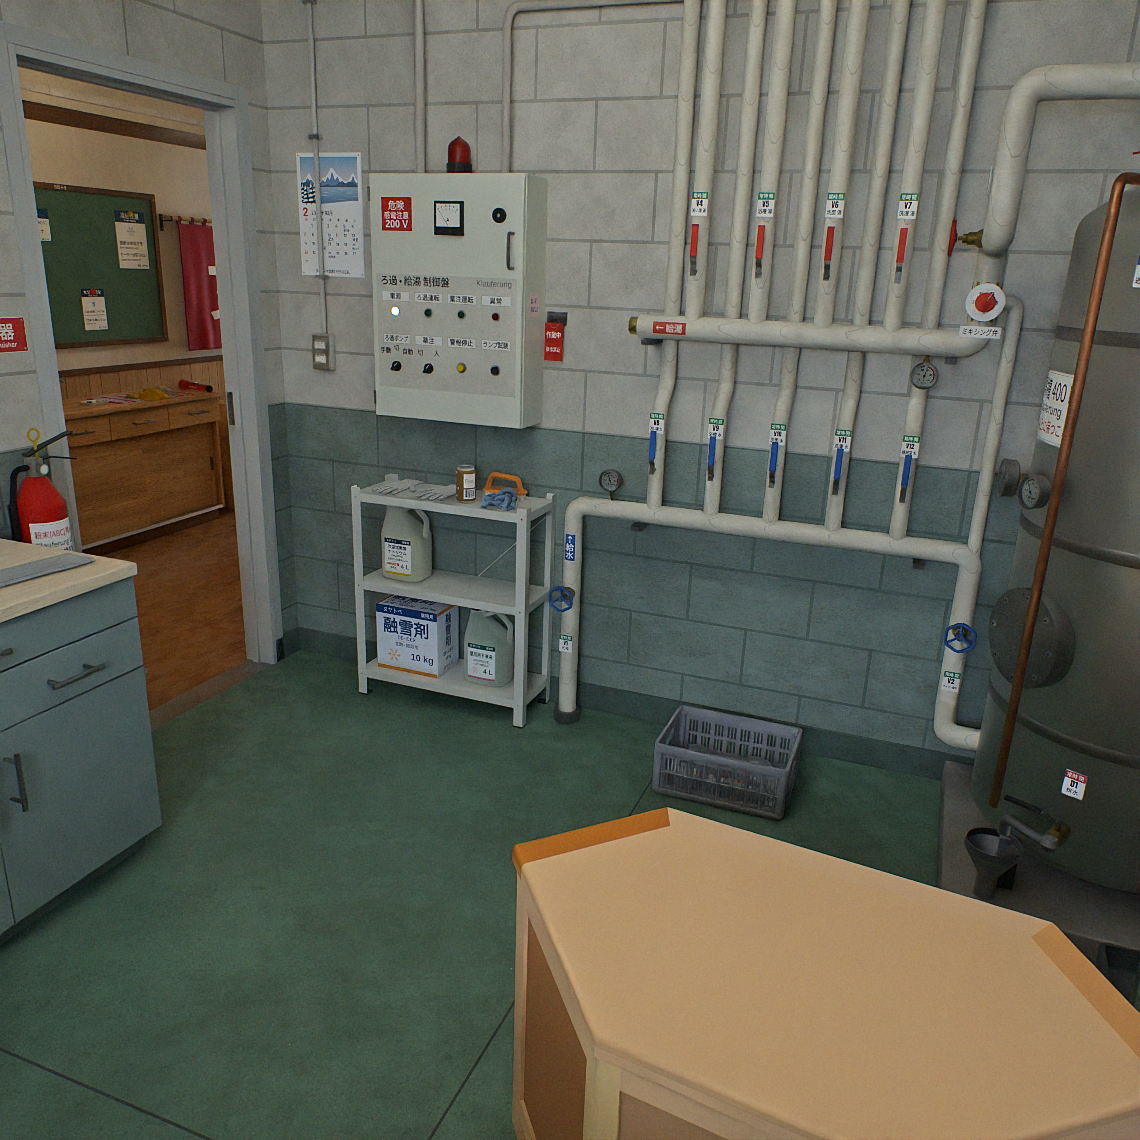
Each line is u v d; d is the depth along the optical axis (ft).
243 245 10.554
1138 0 7.540
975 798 8.228
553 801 9.266
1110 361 6.525
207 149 10.377
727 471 9.831
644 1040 3.916
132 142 16.816
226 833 8.560
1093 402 6.678
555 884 4.888
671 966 4.340
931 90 7.774
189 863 8.119
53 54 8.072
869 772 10.029
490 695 10.747
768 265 8.633
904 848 8.708
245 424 11.240
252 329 10.867
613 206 9.495
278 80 10.447
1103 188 7.973
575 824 8.896
